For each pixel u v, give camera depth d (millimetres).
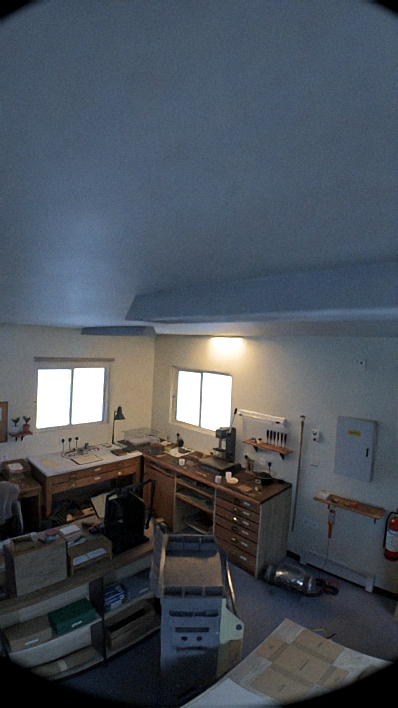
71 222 458
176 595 1696
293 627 1568
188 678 1593
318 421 3446
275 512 3350
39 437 4080
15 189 352
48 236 523
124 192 361
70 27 151
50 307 1688
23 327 3936
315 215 399
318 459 3411
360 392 3167
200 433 4613
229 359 4324
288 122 231
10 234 513
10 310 1963
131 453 4396
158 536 2132
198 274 764
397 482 2865
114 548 2218
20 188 350
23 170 310
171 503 4048
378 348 3074
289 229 452
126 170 312
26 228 484
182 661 1595
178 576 1868
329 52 164
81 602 2018
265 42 162
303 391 3585
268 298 725
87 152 281
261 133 247
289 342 3734
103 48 168
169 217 430
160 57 176
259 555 3153
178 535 2237
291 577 2858
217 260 633
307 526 3439
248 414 4021
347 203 359
